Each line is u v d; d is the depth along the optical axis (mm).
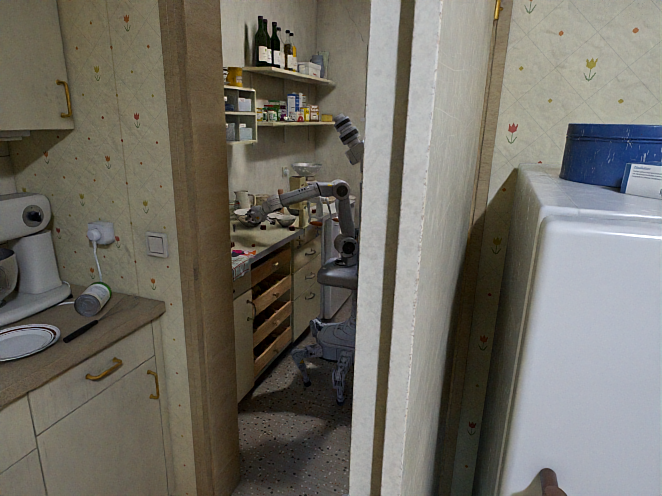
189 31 1241
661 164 568
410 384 290
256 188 3246
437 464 950
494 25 950
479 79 672
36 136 1495
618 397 458
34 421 1123
